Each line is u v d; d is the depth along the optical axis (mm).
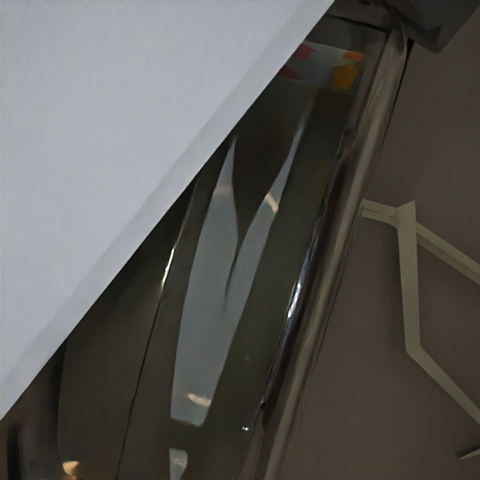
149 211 56
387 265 154
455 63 157
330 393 152
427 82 157
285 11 52
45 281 52
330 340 153
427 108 156
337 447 150
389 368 151
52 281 53
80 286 56
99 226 53
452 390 144
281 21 52
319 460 151
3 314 52
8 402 61
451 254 148
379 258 154
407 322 146
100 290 60
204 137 55
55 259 52
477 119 155
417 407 150
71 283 55
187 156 55
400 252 148
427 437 149
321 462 150
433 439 149
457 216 153
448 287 152
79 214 50
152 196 55
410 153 156
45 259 51
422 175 155
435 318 152
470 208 153
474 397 149
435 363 145
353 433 151
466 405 143
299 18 54
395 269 153
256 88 57
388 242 154
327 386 152
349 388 152
